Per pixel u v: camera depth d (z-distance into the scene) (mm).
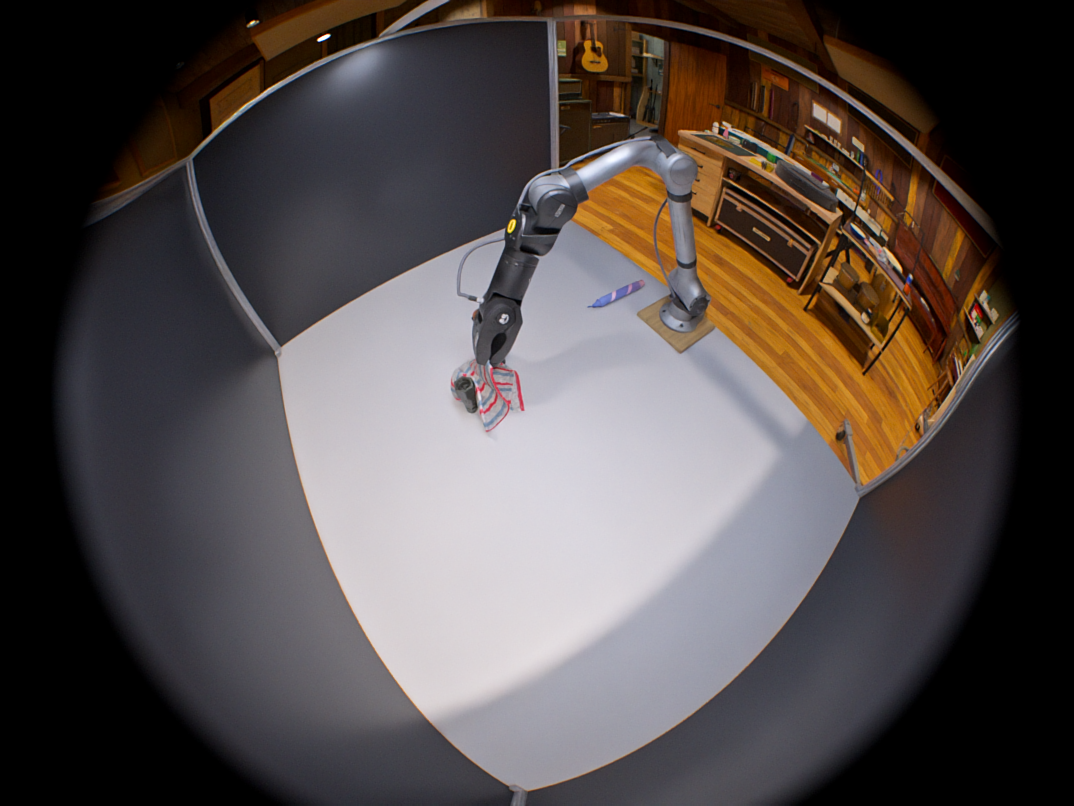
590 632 495
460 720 391
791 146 2630
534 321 866
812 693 148
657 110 4268
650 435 692
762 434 678
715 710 325
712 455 661
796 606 457
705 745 220
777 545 542
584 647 480
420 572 557
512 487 645
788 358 1721
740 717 244
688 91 2929
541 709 411
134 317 134
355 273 892
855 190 2022
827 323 1896
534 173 995
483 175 903
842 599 314
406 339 852
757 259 2254
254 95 1169
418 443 697
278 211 587
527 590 541
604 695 422
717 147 1827
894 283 1046
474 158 839
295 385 790
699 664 434
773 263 2243
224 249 525
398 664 452
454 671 454
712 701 367
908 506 273
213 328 465
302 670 236
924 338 1815
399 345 842
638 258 2186
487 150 839
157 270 202
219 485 325
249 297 684
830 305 2010
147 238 124
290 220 632
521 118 800
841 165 2109
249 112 264
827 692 113
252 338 691
